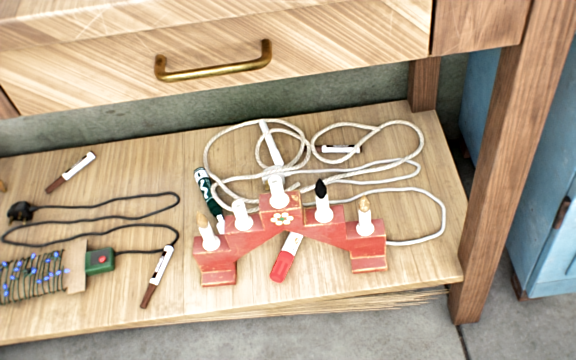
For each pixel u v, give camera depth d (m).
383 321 1.104
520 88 0.603
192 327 1.139
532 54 0.567
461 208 1.022
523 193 0.972
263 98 1.211
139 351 1.118
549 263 0.928
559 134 0.800
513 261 1.076
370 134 1.141
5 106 0.559
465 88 1.223
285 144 1.167
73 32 0.467
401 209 1.035
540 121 0.647
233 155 1.162
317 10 0.506
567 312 1.077
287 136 1.180
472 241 0.854
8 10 0.460
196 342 1.117
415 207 1.034
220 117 1.242
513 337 1.058
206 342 1.115
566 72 0.753
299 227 0.884
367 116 1.192
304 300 0.949
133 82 0.549
